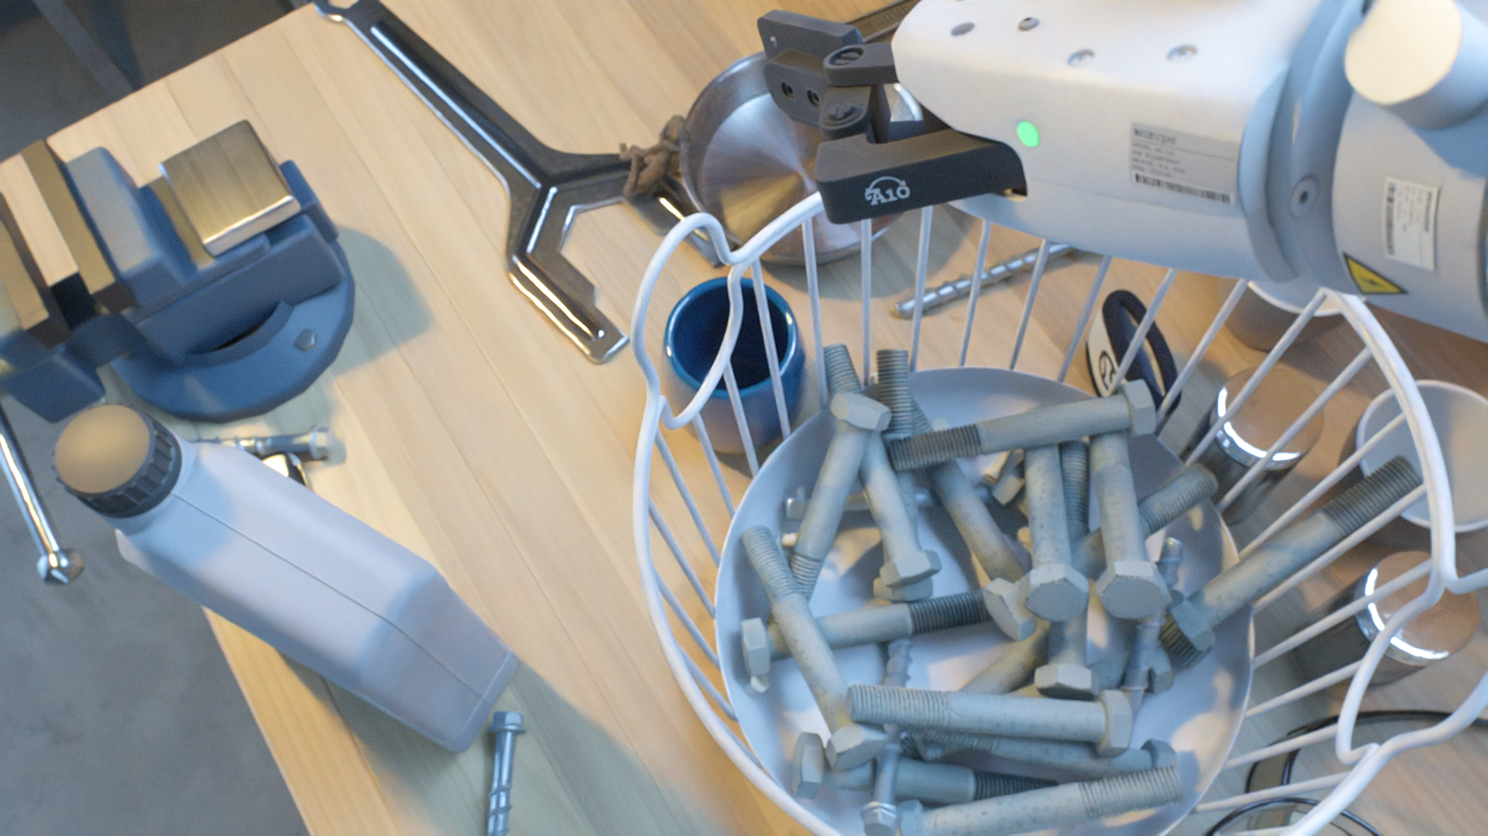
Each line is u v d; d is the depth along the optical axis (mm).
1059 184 289
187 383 801
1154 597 628
